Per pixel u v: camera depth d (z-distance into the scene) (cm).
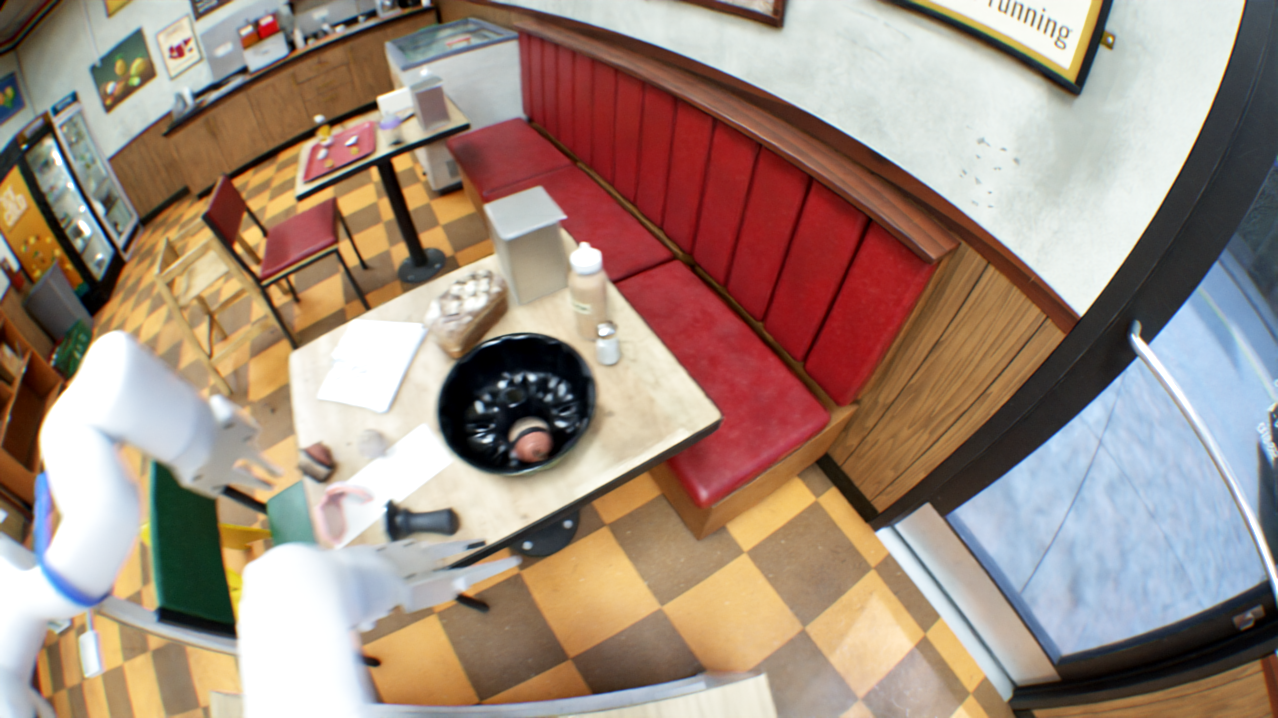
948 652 109.9
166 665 81.4
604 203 158.2
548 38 147.4
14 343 87.4
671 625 120.4
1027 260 61.4
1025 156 52.8
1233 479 29.4
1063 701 72.0
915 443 106.0
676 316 126.7
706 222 124.7
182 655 87.0
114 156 197.7
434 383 77.4
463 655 111.2
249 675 14.4
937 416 96.1
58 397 141.0
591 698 96.1
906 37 59.2
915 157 72.6
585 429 64.0
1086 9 28.3
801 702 105.5
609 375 79.3
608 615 121.7
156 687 73.4
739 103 101.2
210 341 152.3
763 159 96.2
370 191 252.7
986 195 63.3
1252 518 24.5
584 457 70.3
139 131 208.4
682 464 101.6
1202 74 17.3
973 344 79.7
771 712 56.5
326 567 24.8
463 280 79.0
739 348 120.8
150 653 81.2
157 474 53.0
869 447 123.3
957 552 110.8
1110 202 42.4
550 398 75.6
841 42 71.3
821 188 86.4
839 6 66.1
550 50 155.7
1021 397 73.1
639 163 142.3
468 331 77.2
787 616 121.5
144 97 190.5
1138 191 36.9
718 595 125.8
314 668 16.7
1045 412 73.2
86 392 14.5
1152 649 48.3
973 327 78.2
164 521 49.5
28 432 101.6
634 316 87.3
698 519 117.0
